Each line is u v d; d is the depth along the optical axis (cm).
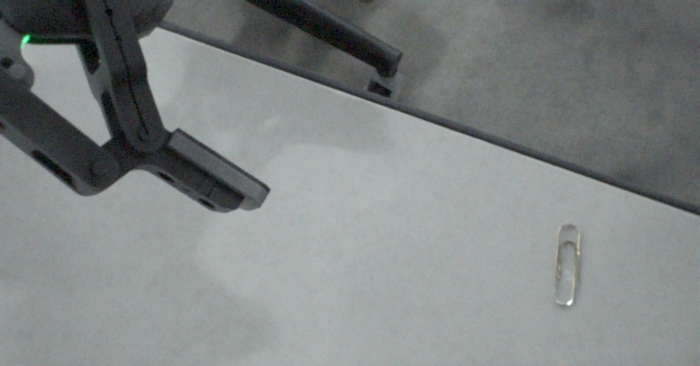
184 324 41.8
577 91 127.9
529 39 130.9
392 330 41.4
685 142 124.7
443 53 130.7
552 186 43.4
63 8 35.0
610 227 42.6
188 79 46.0
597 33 130.8
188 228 43.4
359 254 42.6
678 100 126.8
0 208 44.1
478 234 42.7
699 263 41.8
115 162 34.9
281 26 133.2
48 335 41.9
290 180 44.0
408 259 42.4
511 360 40.7
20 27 34.8
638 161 124.0
